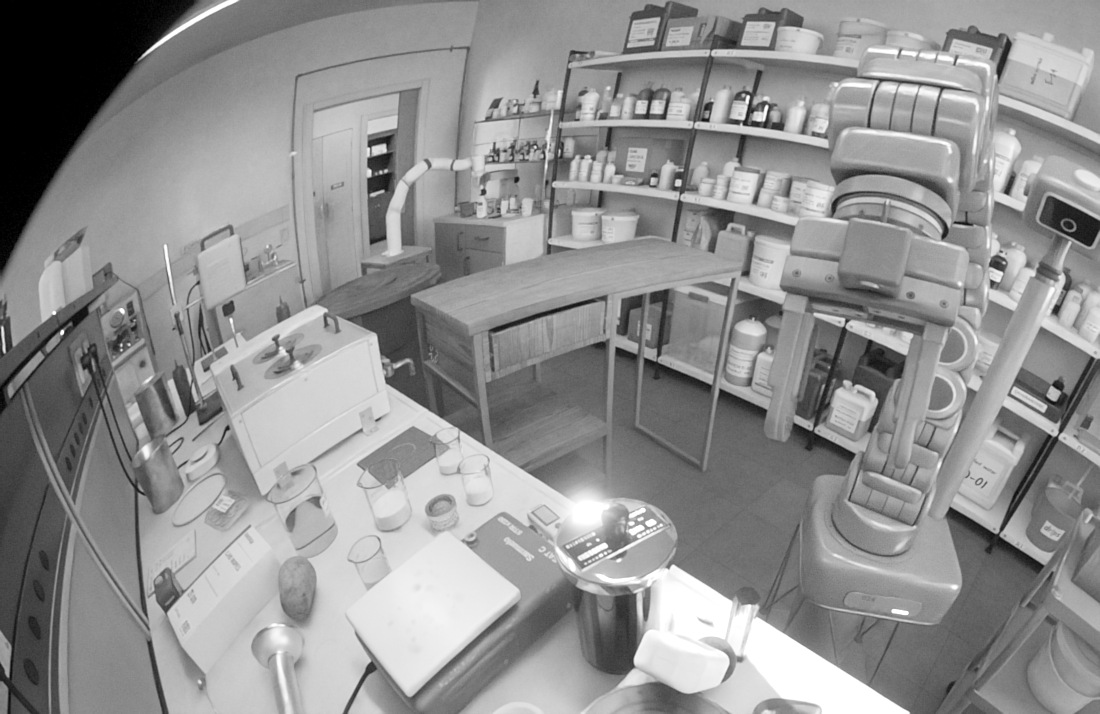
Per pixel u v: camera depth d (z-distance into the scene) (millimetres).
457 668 493
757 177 1798
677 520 2106
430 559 527
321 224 2499
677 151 2050
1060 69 871
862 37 1128
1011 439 2231
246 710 432
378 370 738
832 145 214
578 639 639
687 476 2291
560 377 2650
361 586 596
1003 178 1353
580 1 1331
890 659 1913
